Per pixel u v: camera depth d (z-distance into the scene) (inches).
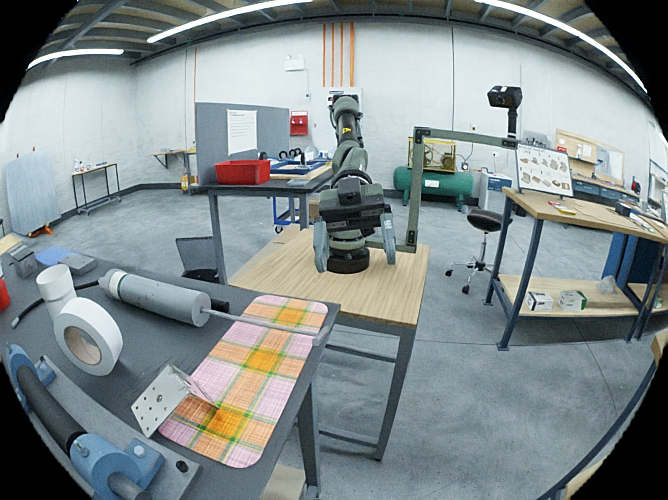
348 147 20.99
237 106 75.86
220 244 73.07
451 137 31.86
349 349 59.41
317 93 181.38
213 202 68.47
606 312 54.41
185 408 12.50
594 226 46.61
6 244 31.17
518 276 76.72
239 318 18.44
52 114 131.81
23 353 8.76
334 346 60.41
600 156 149.84
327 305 22.33
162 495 7.22
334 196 17.97
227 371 15.43
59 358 13.26
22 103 90.74
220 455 10.27
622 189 129.51
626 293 65.24
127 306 20.51
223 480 9.13
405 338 29.72
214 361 16.07
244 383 14.70
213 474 9.32
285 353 17.20
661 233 43.72
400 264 41.34
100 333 12.27
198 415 12.24
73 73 137.80
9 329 13.07
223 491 8.59
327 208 17.45
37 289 20.45
